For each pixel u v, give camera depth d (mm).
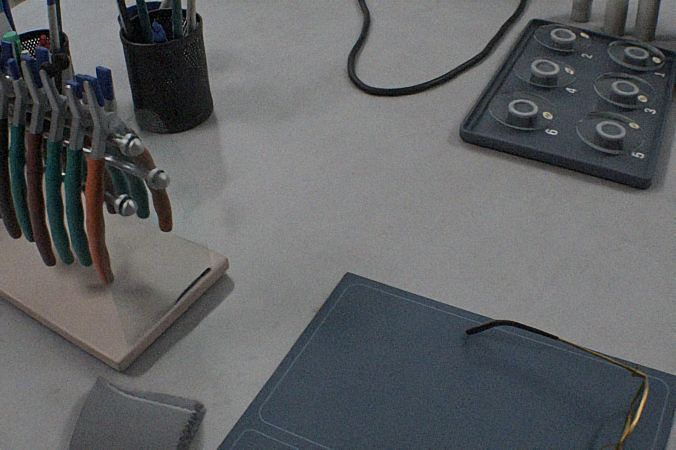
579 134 698
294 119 771
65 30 966
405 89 796
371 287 585
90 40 936
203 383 524
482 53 850
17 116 510
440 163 706
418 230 637
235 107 794
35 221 529
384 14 949
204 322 568
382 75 832
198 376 529
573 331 545
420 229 638
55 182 503
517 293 578
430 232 635
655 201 653
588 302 566
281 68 852
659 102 771
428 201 665
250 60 870
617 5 872
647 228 626
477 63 847
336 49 881
